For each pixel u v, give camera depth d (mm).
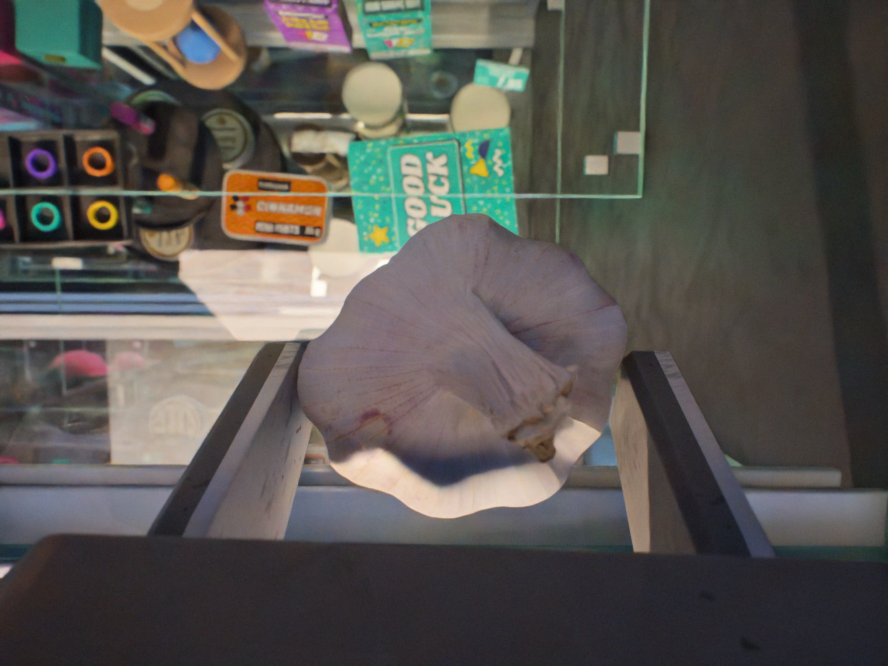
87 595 64
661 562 67
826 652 59
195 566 67
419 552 68
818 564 67
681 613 62
